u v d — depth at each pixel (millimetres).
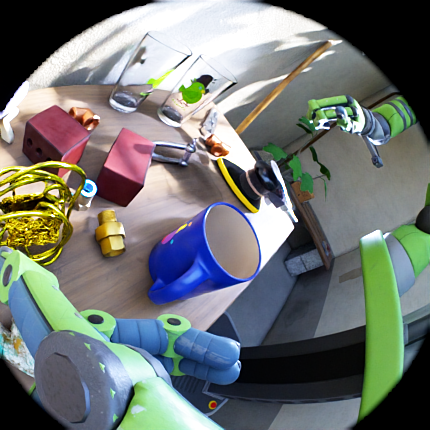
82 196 196
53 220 131
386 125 288
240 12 252
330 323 1225
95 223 225
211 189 393
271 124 1171
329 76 719
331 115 239
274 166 409
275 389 583
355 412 468
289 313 1713
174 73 414
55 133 166
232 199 426
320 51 440
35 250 165
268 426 689
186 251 201
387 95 1090
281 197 446
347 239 2002
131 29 215
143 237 263
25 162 176
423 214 348
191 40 315
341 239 2045
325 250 1979
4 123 133
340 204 1939
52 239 153
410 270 330
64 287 176
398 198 1503
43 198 137
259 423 739
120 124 302
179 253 209
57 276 174
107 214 213
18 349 98
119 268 227
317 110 251
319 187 2017
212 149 434
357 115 224
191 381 777
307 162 1998
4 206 108
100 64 265
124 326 72
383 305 284
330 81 785
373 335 263
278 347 732
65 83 252
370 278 353
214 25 283
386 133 296
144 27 225
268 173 405
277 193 435
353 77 780
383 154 1464
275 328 1618
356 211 1852
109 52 247
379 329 260
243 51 415
